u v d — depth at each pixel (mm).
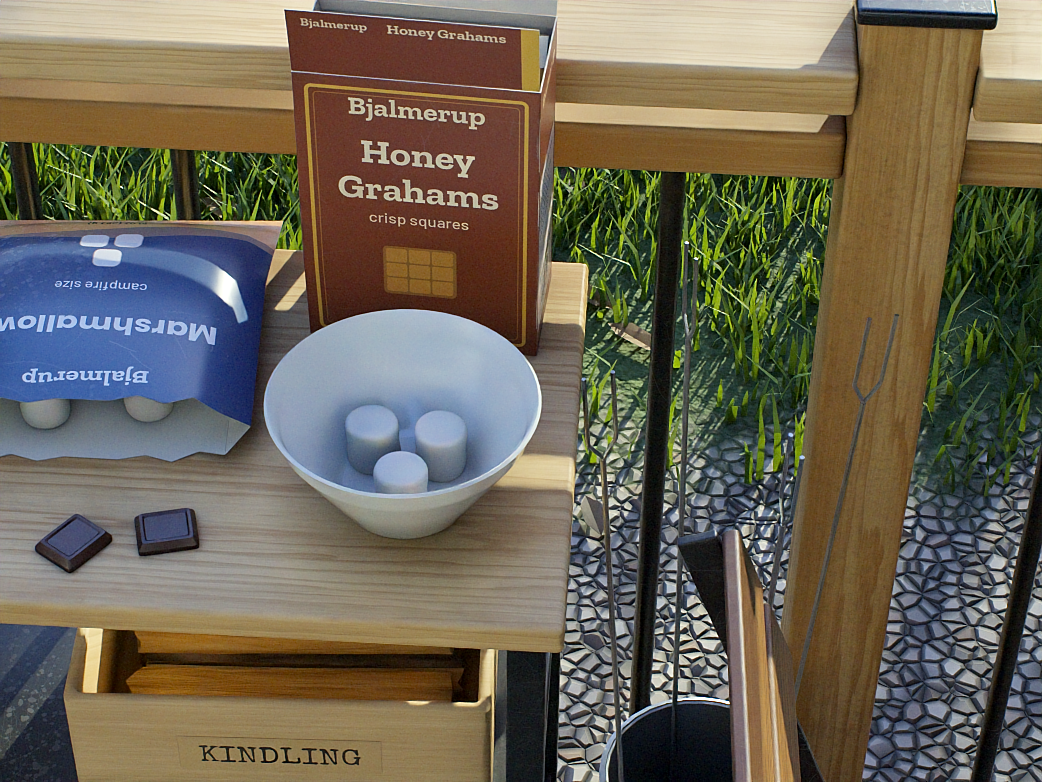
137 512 1403
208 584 1364
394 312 1418
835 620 1798
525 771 1443
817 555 1754
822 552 1751
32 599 1355
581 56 1473
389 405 1431
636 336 2776
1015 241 2860
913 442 1674
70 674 1464
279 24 1495
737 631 1251
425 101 1384
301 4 1510
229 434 1439
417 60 1362
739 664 1235
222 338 1451
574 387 1483
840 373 1636
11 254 1494
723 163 1545
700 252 2817
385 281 1478
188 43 1480
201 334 1448
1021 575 1796
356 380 1422
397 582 1366
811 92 1473
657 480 1753
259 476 1425
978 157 1530
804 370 2687
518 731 1418
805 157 1538
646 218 2903
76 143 1567
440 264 1464
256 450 1441
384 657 1567
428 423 1398
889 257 1567
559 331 1520
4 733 1558
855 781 1921
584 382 1472
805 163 1541
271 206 2906
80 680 1464
